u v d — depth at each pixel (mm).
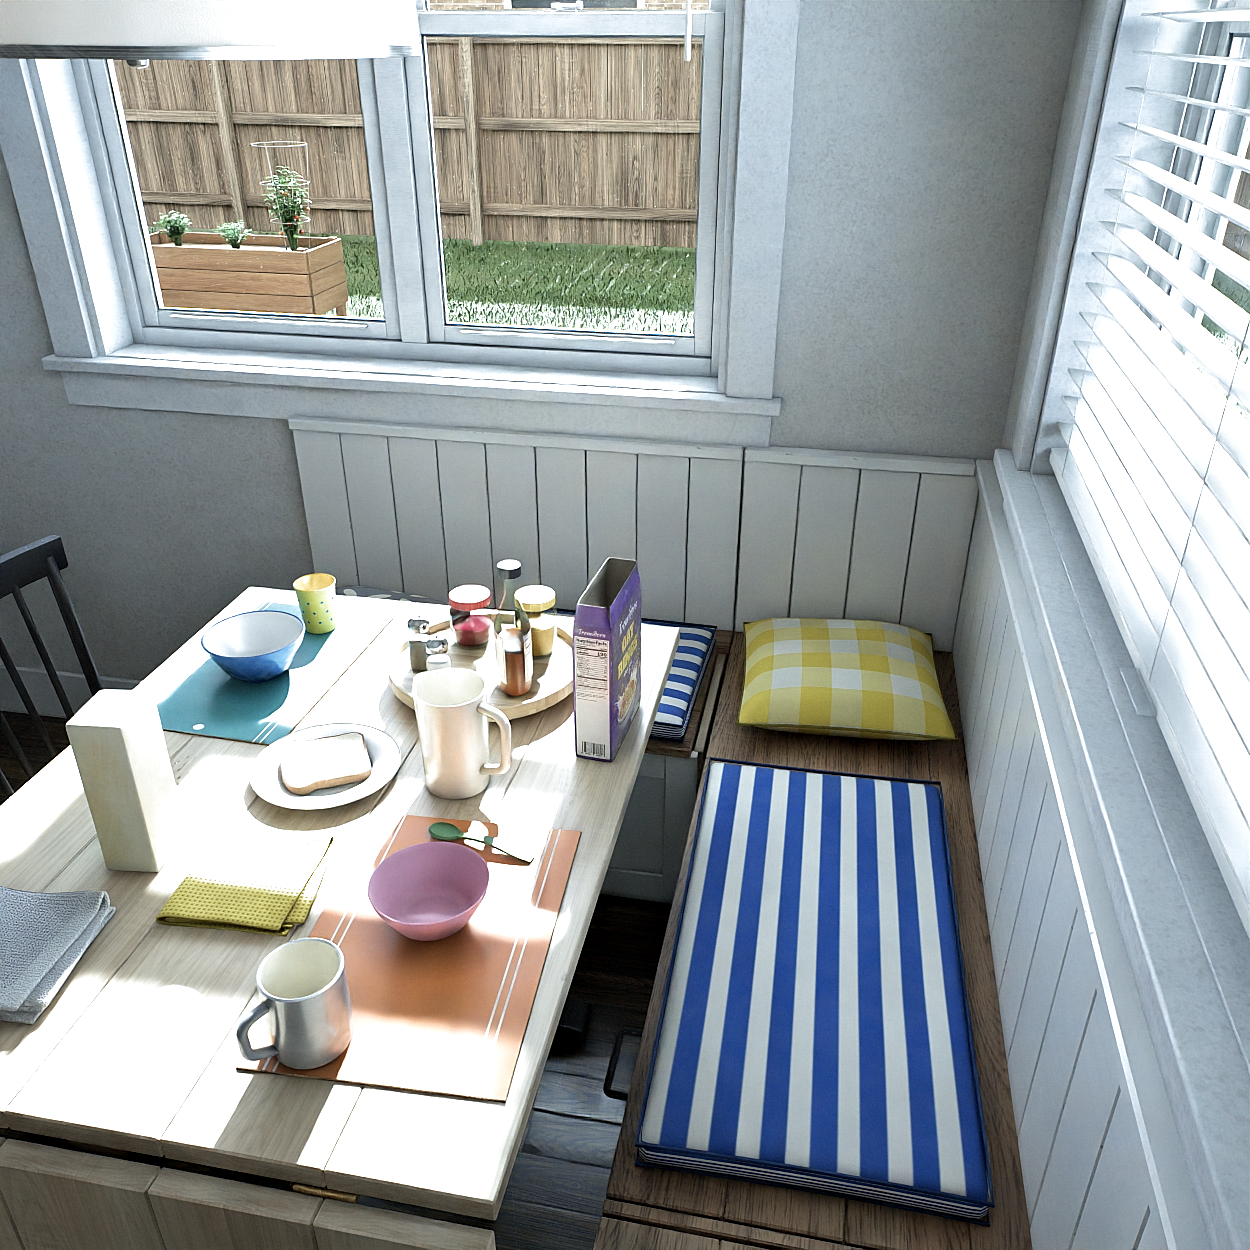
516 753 1529
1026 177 1911
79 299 2363
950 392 2109
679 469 2262
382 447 2373
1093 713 1165
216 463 2511
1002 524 1866
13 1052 1084
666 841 2149
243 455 2486
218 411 2425
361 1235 952
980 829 1768
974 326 2043
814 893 1614
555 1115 1878
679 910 1651
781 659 2098
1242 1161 706
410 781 1472
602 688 1451
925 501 2191
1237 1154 710
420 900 1255
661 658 1762
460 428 2318
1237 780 904
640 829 2156
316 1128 1008
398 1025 1107
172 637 2781
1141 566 1268
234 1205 975
